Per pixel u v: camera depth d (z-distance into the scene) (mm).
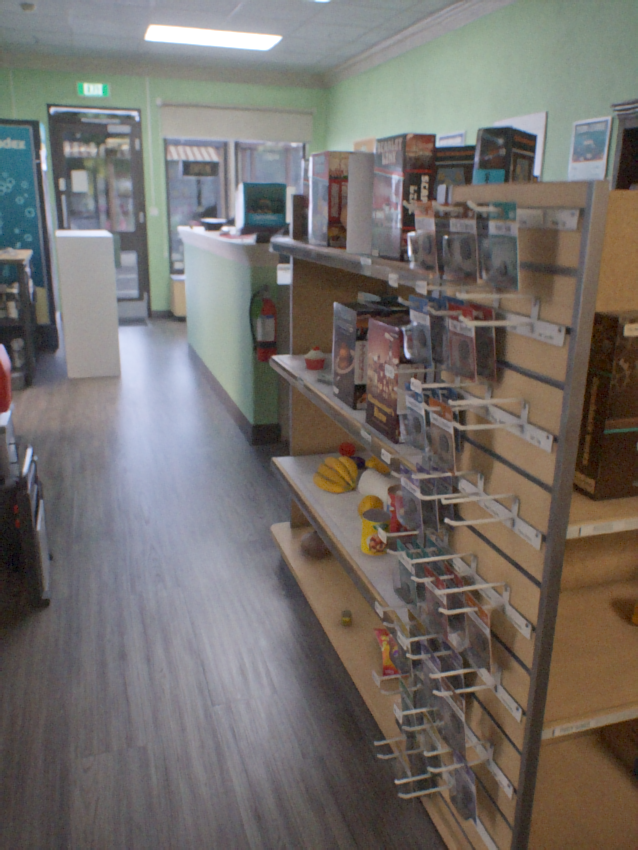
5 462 2764
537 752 1140
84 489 3410
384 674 1879
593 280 925
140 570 2667
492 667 1223
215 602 2461
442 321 1197
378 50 6696
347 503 2231
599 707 1217
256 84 8135
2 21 6029
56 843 1526
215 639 2251
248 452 3957
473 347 1094
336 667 2124
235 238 4296
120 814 1601
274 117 8260
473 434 1226
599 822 1448
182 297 8119
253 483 3518
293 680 2063
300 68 7879
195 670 2100
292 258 2454
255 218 3842
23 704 1947
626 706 1220
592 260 916
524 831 1183
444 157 1778
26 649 2186
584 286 924
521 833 1182
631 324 1073
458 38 5440
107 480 3525
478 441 1211
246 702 1969
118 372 5667
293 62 7557
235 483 3514
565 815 1463
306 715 1922
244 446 4054
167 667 2112
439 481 1321
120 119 7825
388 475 2478
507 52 4846
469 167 1732
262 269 3815
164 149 8094
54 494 3346
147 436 4201
